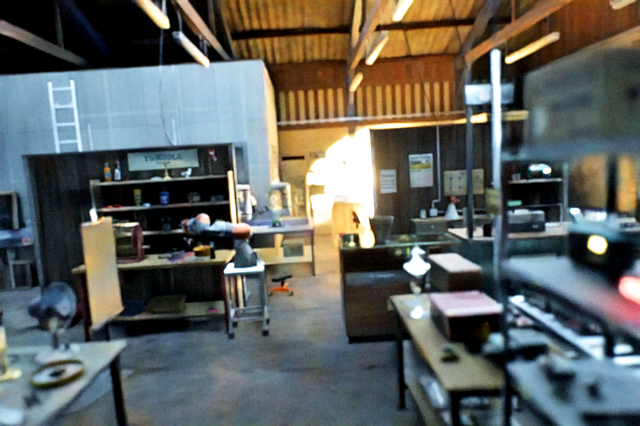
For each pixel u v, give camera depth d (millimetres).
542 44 6790
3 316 5685
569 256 1499
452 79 10610
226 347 4273
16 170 7851
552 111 1398
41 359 2323
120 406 2535
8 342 4760
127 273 4626
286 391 3378
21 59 9738
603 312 1099
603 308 1125
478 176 5857
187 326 4910
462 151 5845
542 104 1454
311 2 8625
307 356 3965
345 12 8977
